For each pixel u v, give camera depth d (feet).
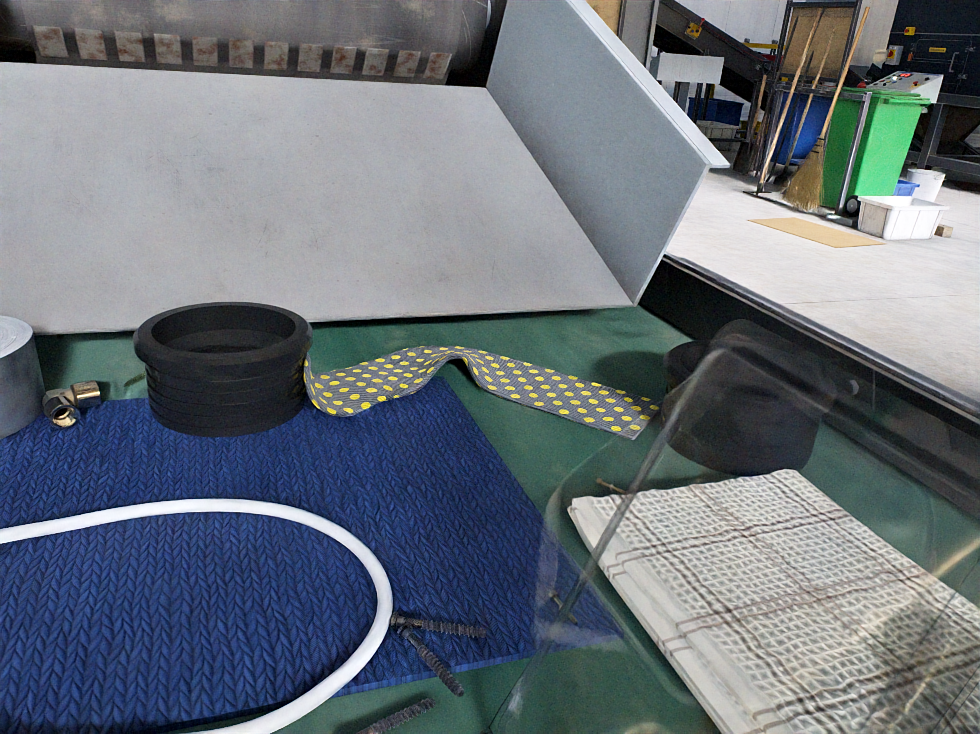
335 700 1.060
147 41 2.776
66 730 0.971
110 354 2.059
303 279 2.165
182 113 2.507
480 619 1.208
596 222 2.500
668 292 2.584
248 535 1.362
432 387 1.981
